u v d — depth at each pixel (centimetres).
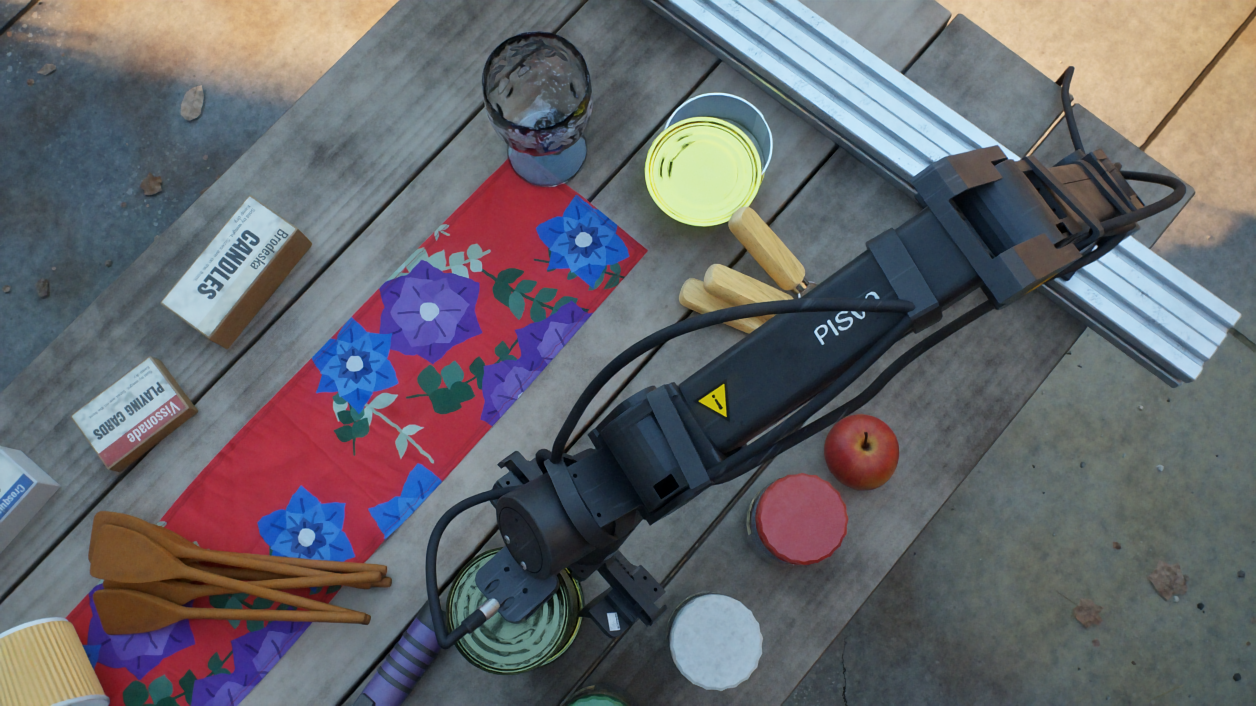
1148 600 170.4
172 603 91.4
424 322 99.4
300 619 89.5
